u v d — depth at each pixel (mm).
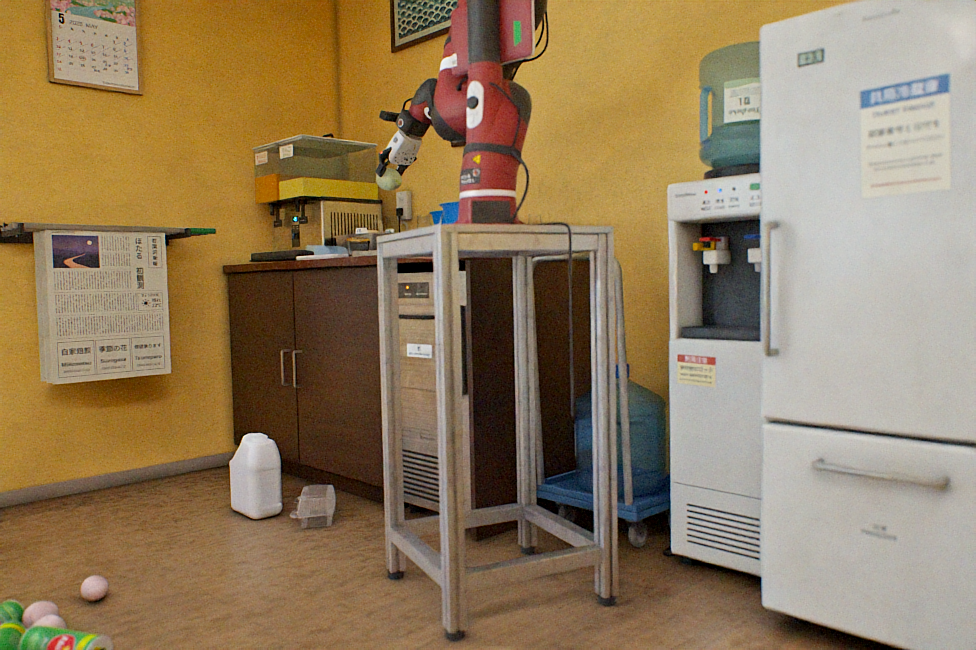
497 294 2332
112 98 3008
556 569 1762
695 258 2094
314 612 1825
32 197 2827
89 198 2959
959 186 1364
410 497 2524
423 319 2396
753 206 1867
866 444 1499
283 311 3003
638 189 2528
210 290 3295
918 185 1410
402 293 2499
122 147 3038
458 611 1668
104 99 2988
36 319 2844
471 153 1838
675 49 2404
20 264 2805
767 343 1587
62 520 2600
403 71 3356
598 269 1782
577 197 2709
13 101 2779
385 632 1712
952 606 1406
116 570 2126
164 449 3176
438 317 1642
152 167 3118
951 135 1369
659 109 2456
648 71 2478
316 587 1975
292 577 2047
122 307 2847
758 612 1772
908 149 1419
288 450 3030
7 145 2769
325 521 2525
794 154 1570
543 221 2827
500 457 2355
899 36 1421
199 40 3239
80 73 2921
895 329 1451
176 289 3195
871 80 1459
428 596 1903
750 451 1905
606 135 2607
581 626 1720
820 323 1550
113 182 3017
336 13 3691
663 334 2488
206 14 3257
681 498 2052
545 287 2479
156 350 2935
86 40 2933
